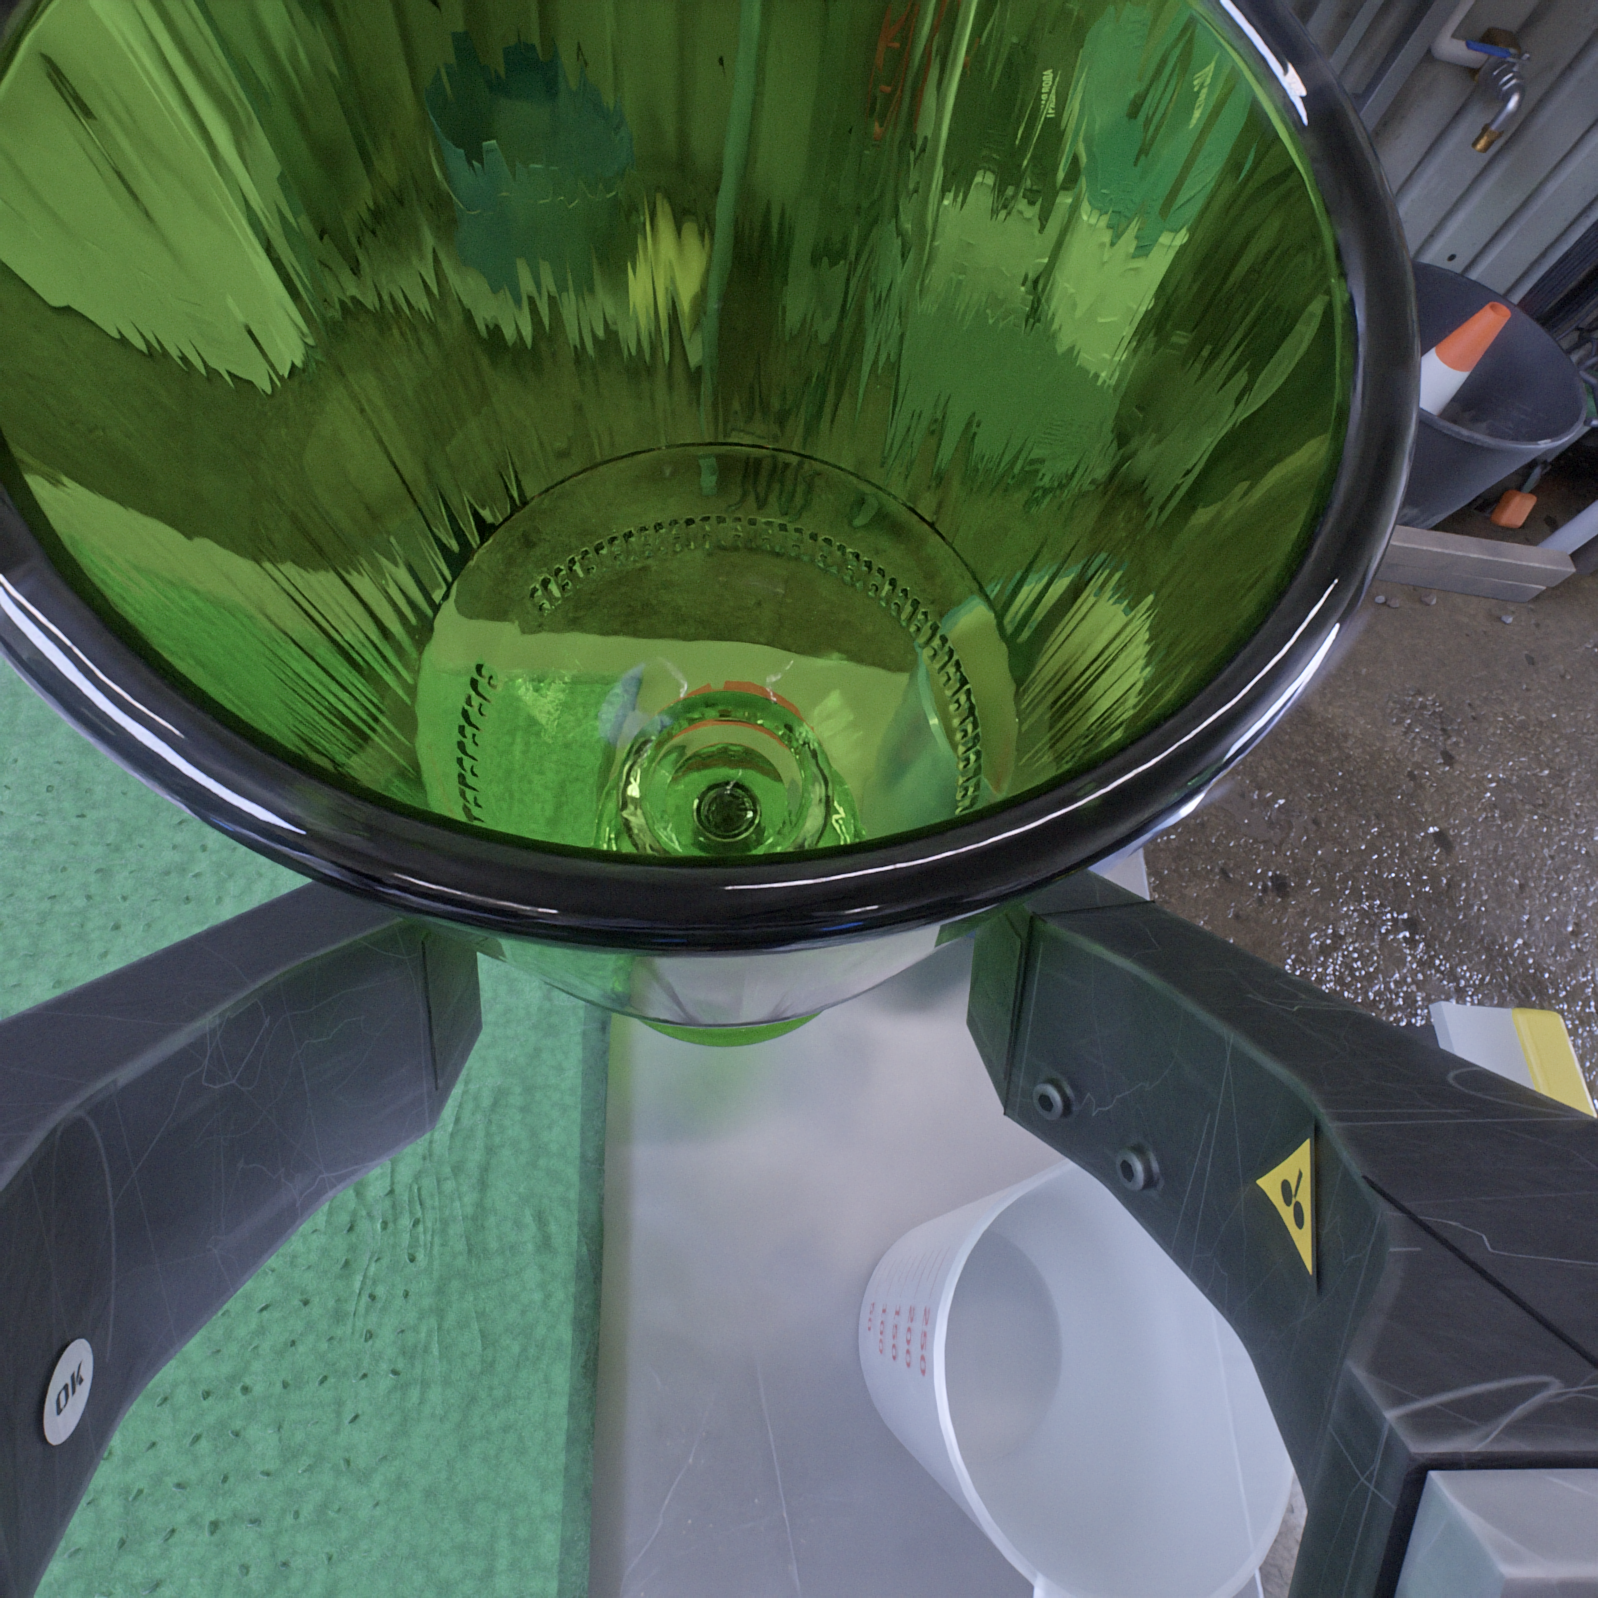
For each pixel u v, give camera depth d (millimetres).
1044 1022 98
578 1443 222
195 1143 72
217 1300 76
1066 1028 96
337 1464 212
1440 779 1559
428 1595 205
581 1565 212
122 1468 205
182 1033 70
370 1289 228
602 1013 269
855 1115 277
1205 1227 81
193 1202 72
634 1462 227
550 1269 237
